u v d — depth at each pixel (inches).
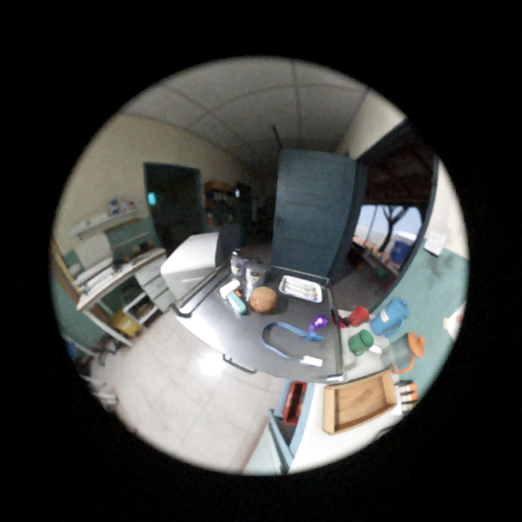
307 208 42.75
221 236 79.70
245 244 126.72
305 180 35.71
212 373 21.29
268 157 74.99
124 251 23.75
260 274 14.77
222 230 78.59
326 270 53.91
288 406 9.04
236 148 56.64
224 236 83.33
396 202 37.76
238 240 107.79
